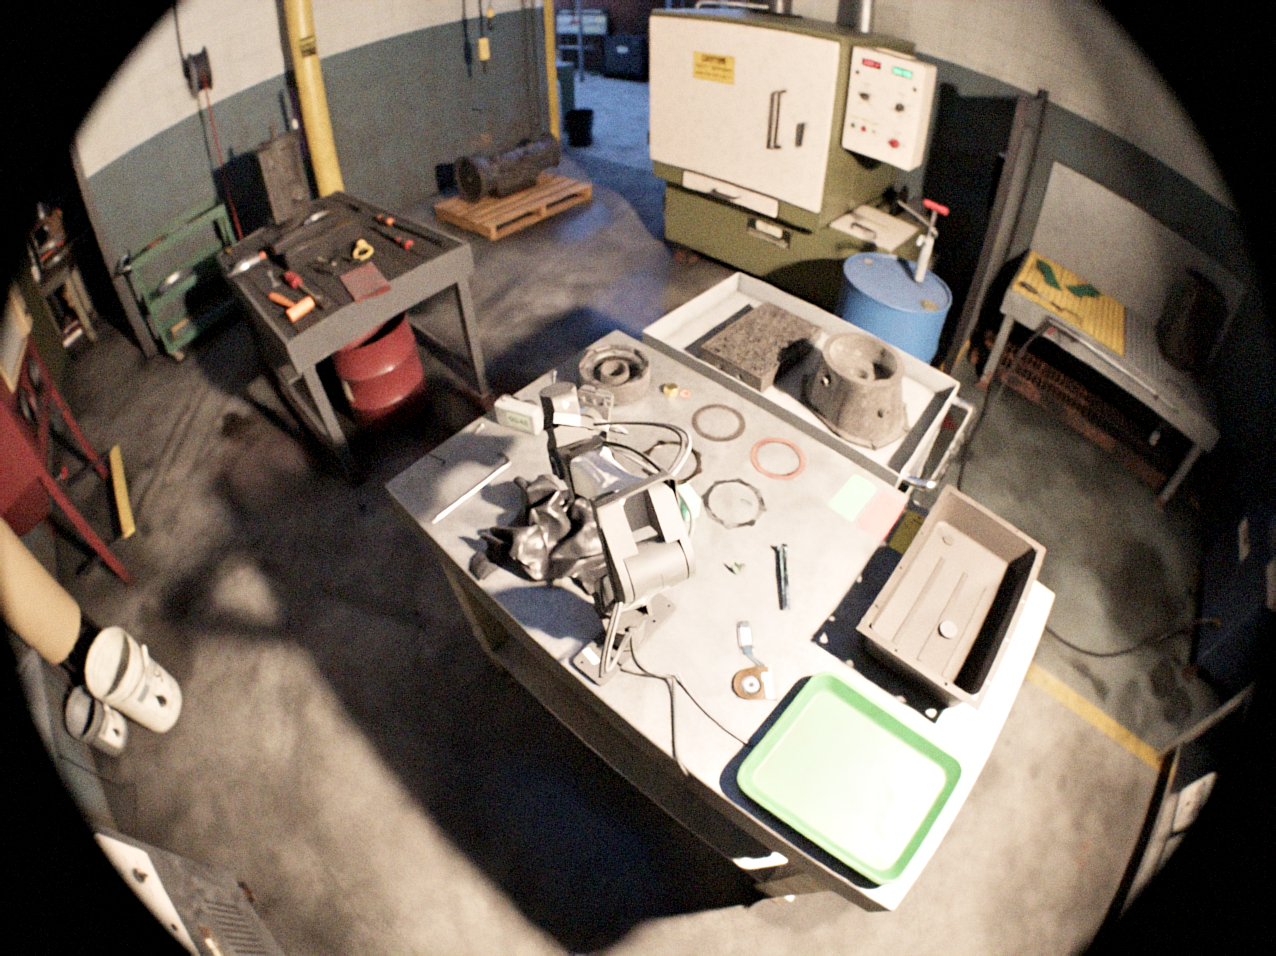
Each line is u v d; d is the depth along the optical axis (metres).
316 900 1.266
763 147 2.604
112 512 2.288
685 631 1.017
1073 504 2.314
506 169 4.051
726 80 2.476
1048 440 2.606
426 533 1.173
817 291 3.096
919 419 1.479
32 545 1.787
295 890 1.273
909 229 2.823
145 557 2.112
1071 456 2.528
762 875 1.260
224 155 3.001
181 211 2.957
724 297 1.840
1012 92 2.285
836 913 1.303
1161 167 1.824
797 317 1.684
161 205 2.788
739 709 0.916
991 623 0.990
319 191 3.517
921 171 3.058
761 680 0.943
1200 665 1.527
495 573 1.097
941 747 0.812
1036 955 1.032
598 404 0.999
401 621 1.997
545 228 4.044
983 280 2.331
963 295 3.359
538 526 1.092
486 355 3.021
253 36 2.572
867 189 2.966
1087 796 1.399
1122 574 2.022
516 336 3.128
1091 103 1.949
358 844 1.429
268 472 2.482
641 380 1.381
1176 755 1.249
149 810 1.321
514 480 1.151
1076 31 1.720
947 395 1.527
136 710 1.408
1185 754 1.225
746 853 1.307
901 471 1.355
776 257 3.154
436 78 4.001
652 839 1.508
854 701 0.901
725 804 0.835
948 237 3.201
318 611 2.004
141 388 3.030
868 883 0.694
